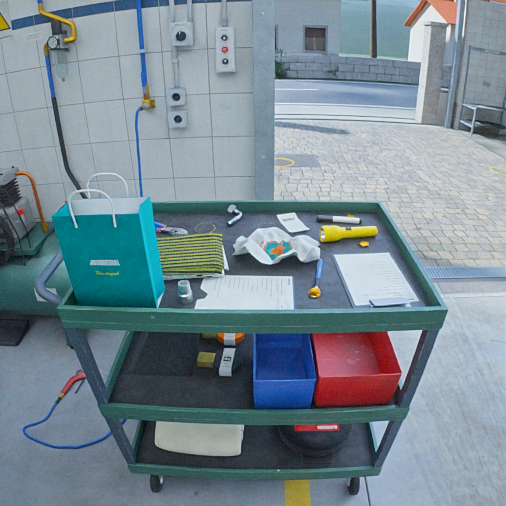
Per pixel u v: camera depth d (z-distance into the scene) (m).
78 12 1.409
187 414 0.917
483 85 5.883
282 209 1.203
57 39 1.387
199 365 1.079
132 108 1.646
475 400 1.509
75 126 1.687
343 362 1.081
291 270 0.918
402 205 3.340
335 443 1.124
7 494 1.147
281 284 0.869
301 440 1.135
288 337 1.117
